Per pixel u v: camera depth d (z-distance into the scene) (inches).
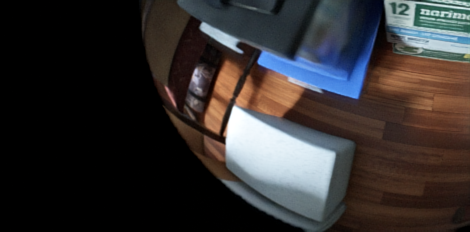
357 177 17.94
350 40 18.18
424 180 16.91
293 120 23.39
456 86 24.91
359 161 19.53
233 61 29.91
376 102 24.81
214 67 26.68
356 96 15.16
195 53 15.07
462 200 13.16
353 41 18.25
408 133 21.63
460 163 17.70
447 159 18.48
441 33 19.28
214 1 6.56
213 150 16.42
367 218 12.72
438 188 15.68
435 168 17.89
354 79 16.14
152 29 7.97
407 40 22.72
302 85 26.97
